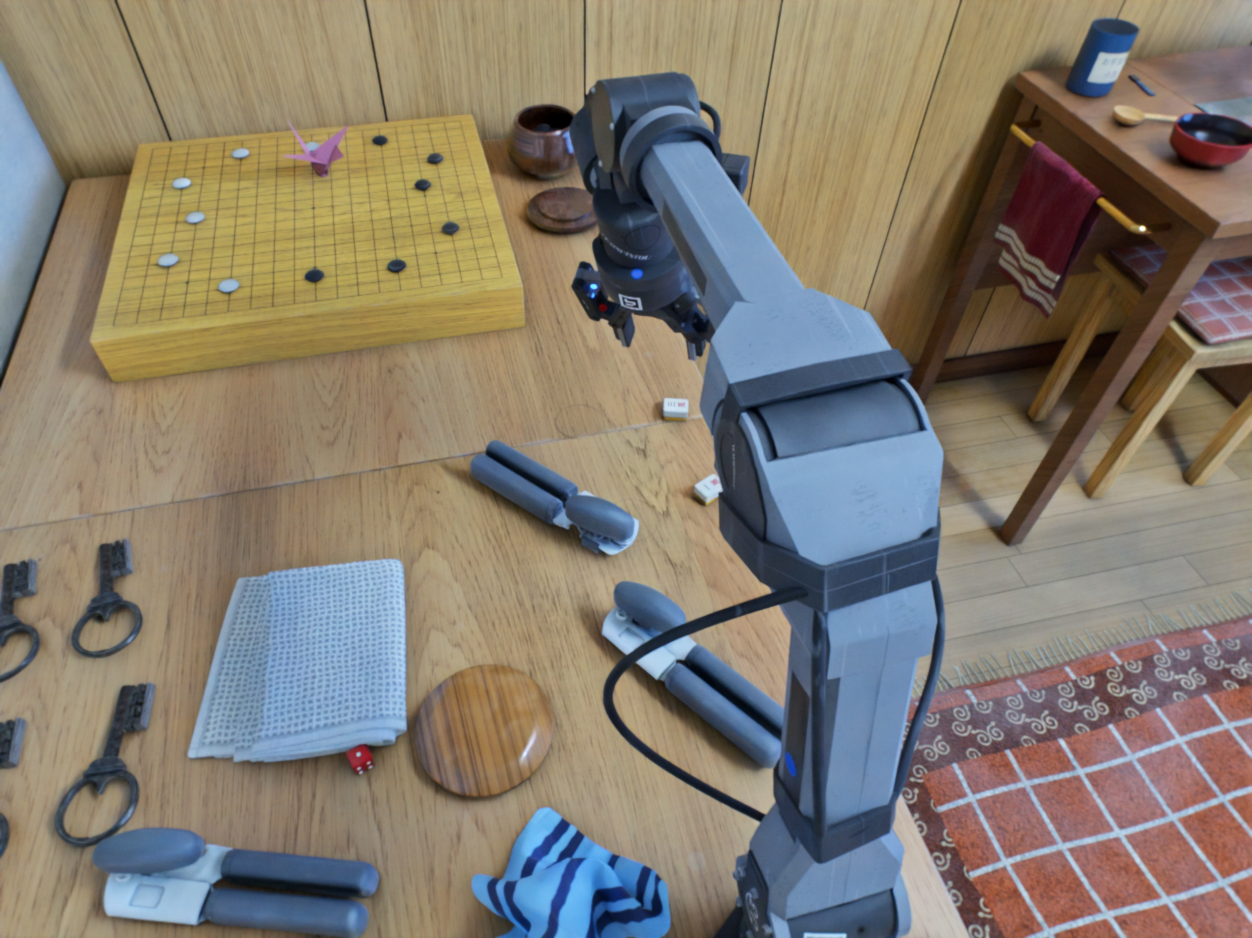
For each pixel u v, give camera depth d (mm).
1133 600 1680
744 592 786
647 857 628
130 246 1042
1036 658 1590
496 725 672
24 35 1137
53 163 1258
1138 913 1296
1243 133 1272
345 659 716
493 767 652
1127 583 1707
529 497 824
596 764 675
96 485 866
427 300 983
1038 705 1519
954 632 1625
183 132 1269
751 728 661
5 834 627
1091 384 1466
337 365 994
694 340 743
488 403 953
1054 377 1919
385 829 640
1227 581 1713
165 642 745
